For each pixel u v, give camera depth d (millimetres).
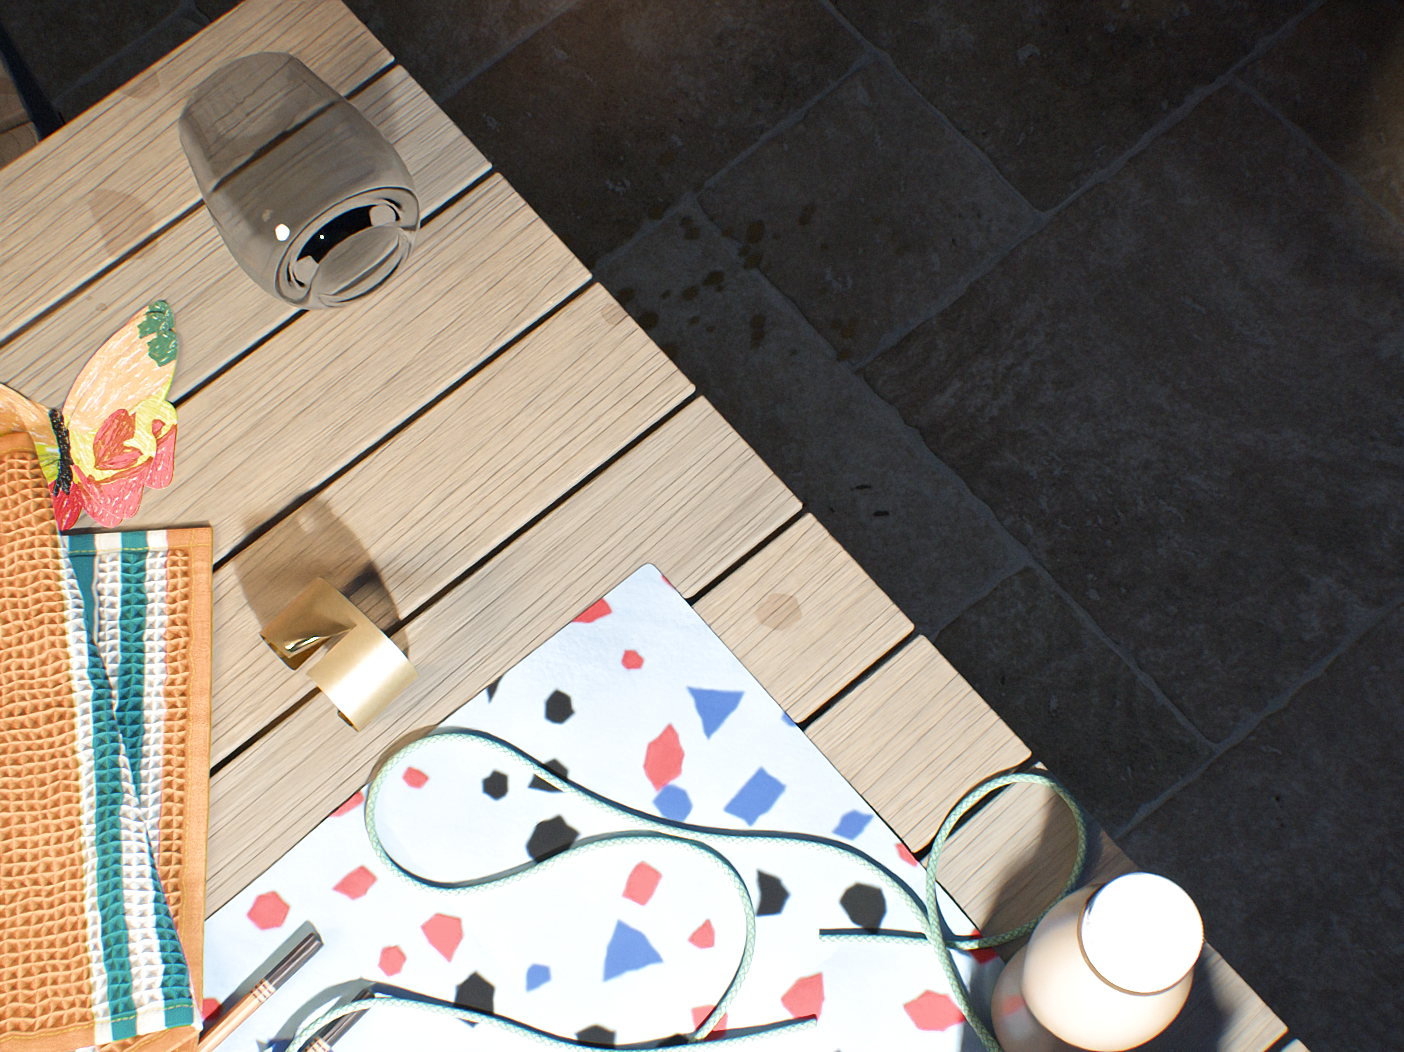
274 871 1041
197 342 1127
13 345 1129
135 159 1160
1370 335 1914
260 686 1070
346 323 1128
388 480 1101
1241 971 1750
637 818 1040
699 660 1067
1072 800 1039
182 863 1041
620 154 1987
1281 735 1808
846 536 1870
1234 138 1976
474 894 1035
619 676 1066
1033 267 1942
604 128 1995
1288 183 1961
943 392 1908
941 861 1035
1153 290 1933
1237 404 1898
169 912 1027
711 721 1058
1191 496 1873
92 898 1024
